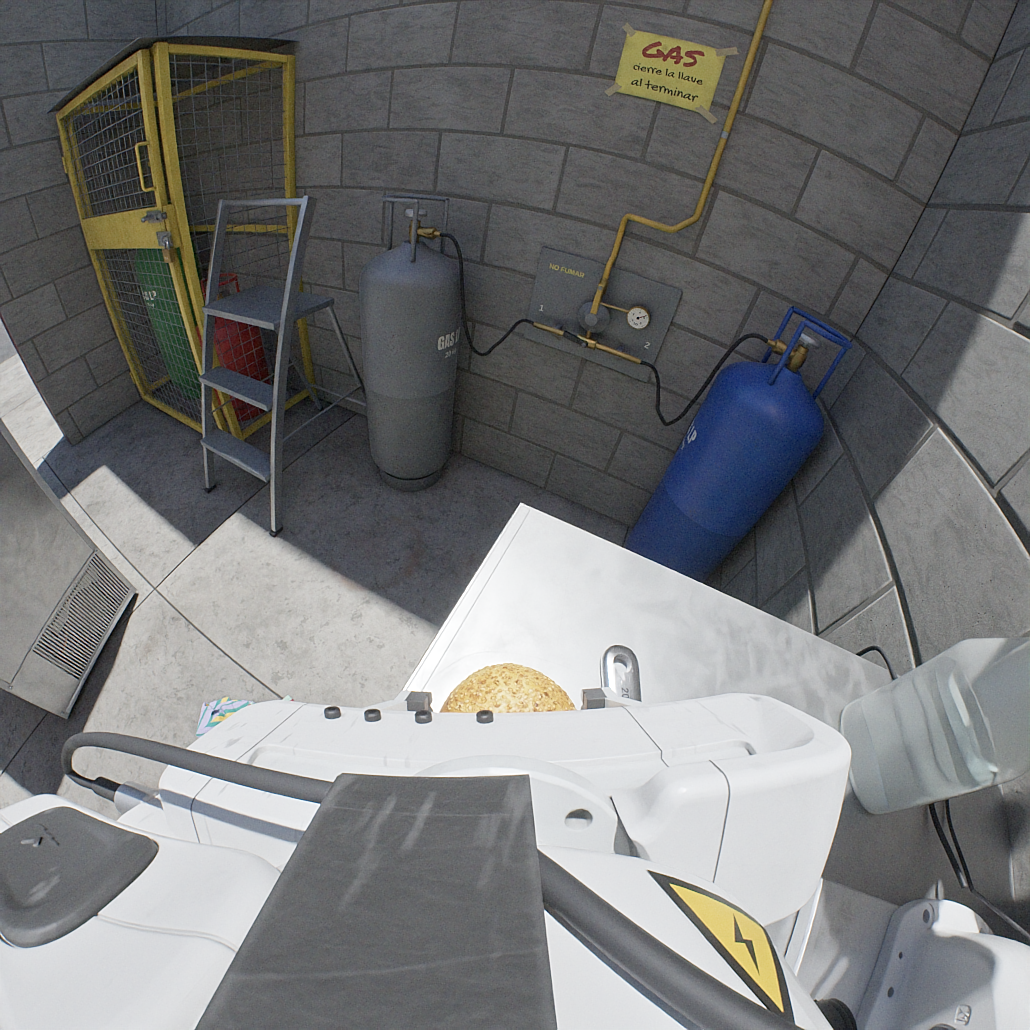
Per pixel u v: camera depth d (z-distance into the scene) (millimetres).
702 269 853
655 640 237
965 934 77
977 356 351
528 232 955
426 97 732
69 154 597
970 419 360
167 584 1014
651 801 67
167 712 779
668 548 1110
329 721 115
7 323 745
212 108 826
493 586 244
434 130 804
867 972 92
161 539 1110
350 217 1078
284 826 61
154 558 1057
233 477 1361
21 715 585
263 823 61
